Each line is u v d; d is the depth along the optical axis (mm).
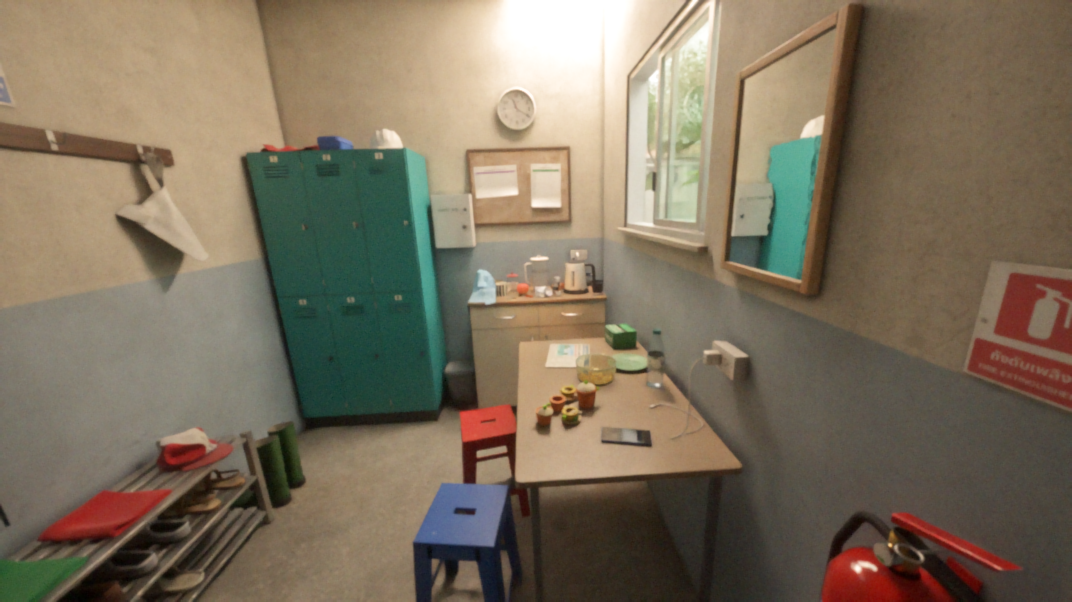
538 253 2772
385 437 2446
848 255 670
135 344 1502
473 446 1646
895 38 569
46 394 1220
